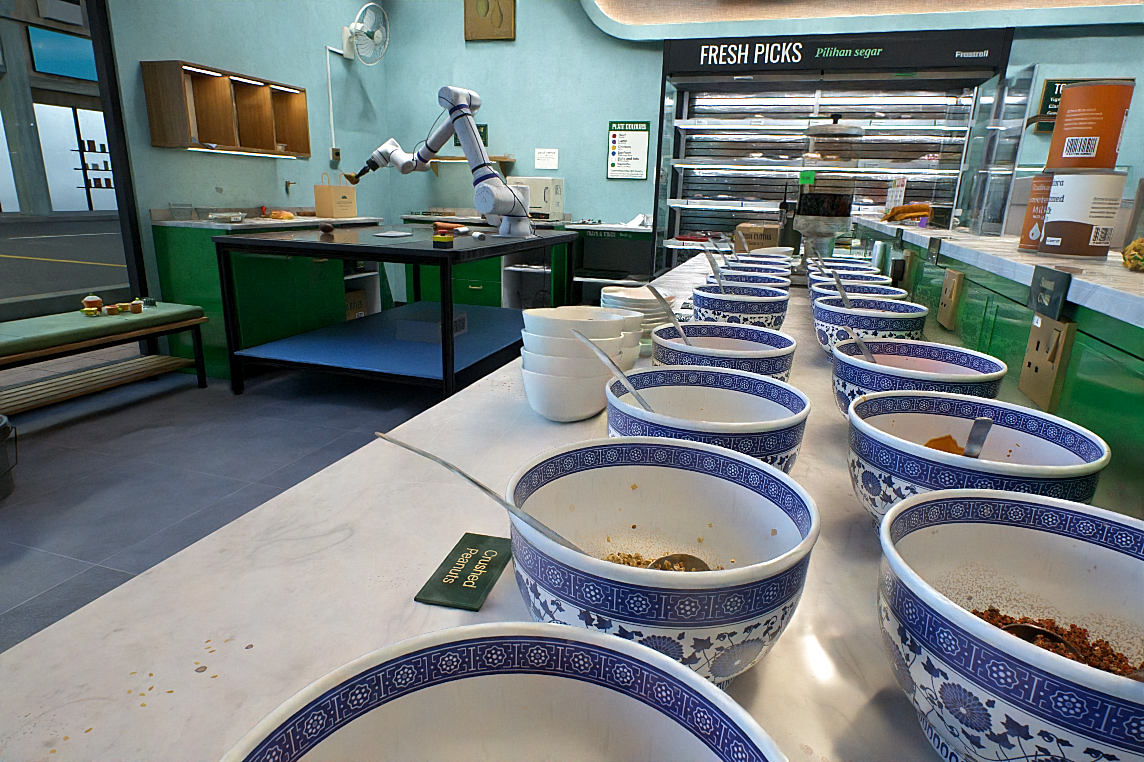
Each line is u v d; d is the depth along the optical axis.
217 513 2.219
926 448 0.445
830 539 0.525
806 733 0.333
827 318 1.044
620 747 0.248
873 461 0.484
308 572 0.457
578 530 0.440
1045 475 0.419
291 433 2.950
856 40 3.706
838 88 4.305
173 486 2.404
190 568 0.457
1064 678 0.241
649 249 5.120
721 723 0.216
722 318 1.122
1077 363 0.596
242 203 4.188
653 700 0.237
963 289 1.003
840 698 0.358
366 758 0.234
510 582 0.453
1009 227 1.899
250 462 2.631
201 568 0.458
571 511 0.438
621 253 5.195
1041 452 0.529
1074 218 0.805
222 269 3.280
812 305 1.271
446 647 0.245
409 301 5.425
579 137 5.095
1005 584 0.386
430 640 0.242
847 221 1.999
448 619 0.412
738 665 0.319
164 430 2.936
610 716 0.248
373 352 3.478
